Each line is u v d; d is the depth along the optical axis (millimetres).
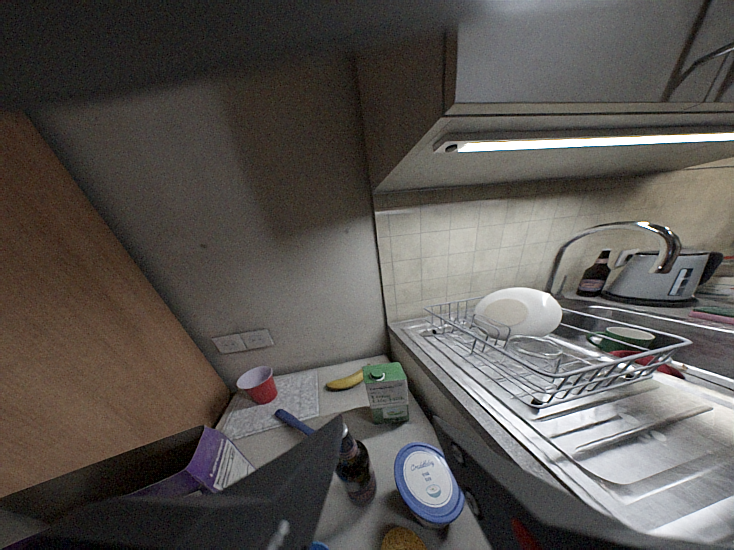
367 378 377
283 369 662
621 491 193
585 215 622
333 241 510
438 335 549
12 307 246
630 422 260
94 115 337
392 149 322
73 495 198
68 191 337
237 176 412
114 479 209
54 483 185
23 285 259
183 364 477
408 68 234
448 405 364
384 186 431
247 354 608
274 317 571
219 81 348
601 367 243
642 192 627
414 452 291
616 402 290
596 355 392
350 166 444
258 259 492
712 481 192
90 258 343
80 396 285
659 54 204
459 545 249
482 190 520
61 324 285
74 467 261
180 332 493
